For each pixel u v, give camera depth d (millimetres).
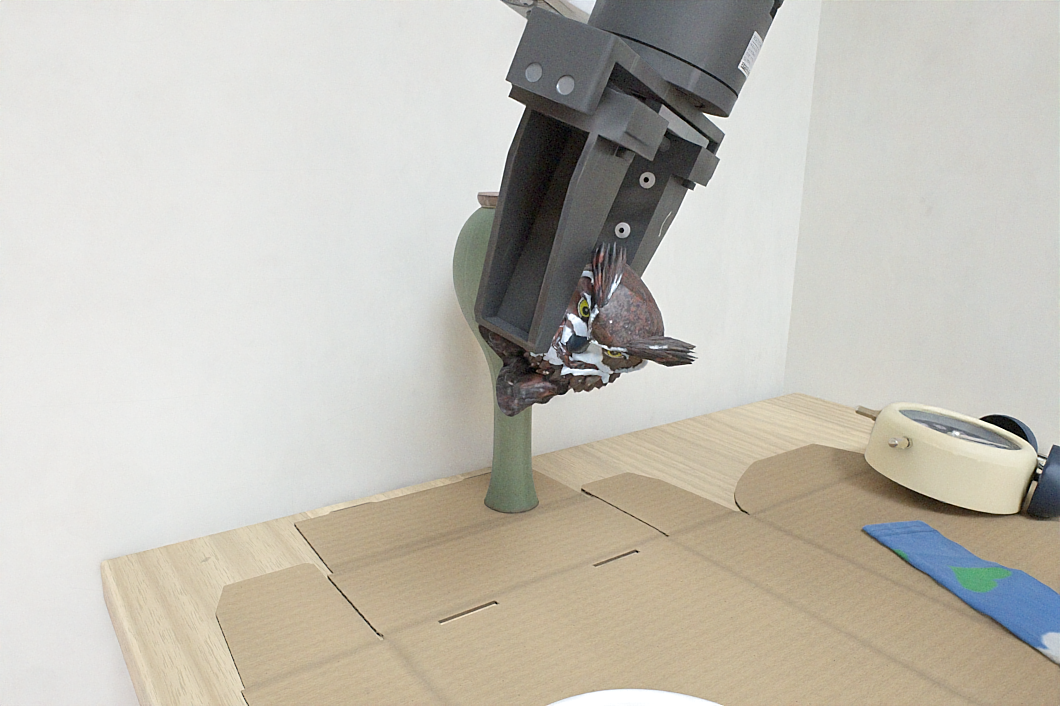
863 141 777
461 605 428
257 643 390
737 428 742
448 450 634
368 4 524
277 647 387
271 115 501
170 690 359
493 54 587
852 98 782
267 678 364
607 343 254
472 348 628
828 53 797
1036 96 649
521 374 282
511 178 231
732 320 814
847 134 790
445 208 589
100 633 502
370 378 580
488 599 435
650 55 238
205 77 474
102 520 489
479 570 465
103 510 488
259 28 487
